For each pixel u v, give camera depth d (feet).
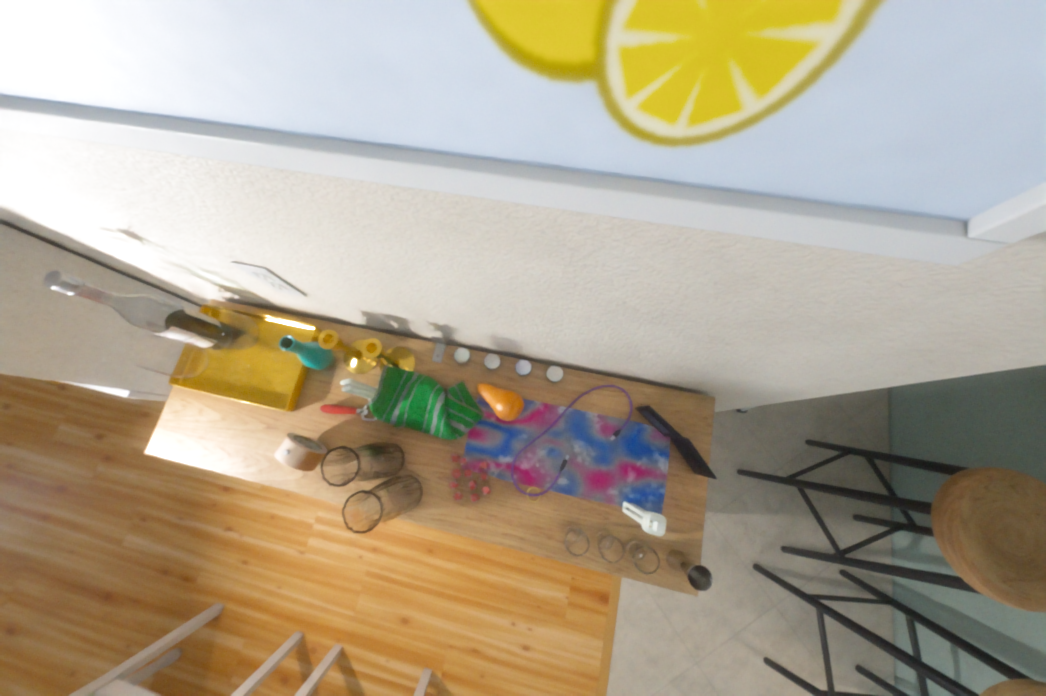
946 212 0.627
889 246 0.687
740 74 0.488
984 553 2.537
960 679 3.512
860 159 0.568
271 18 0.553
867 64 0.447
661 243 0.942
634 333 1.623
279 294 2.328
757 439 4.774
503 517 2.254
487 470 2.325
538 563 4.599
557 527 2.219
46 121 0.890
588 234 0.973
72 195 1.482
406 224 1.129
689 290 1.146
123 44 0.659
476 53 0.537
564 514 2.234
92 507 5.176
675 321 1.400
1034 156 0.508
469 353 2.493
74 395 5.624
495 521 2.252
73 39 0.672
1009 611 3.278
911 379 1.450
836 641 4.183
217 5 0.551
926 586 3.939
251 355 2.620
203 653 4.616
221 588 4.790
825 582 4.332
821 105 0.504
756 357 1.584
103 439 5.415
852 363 1.423
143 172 1.170
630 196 0.707
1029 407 3.423
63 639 4.774
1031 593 2.459
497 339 2.240
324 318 2.742
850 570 4.344
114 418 5.484
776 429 4.787
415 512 2.298
